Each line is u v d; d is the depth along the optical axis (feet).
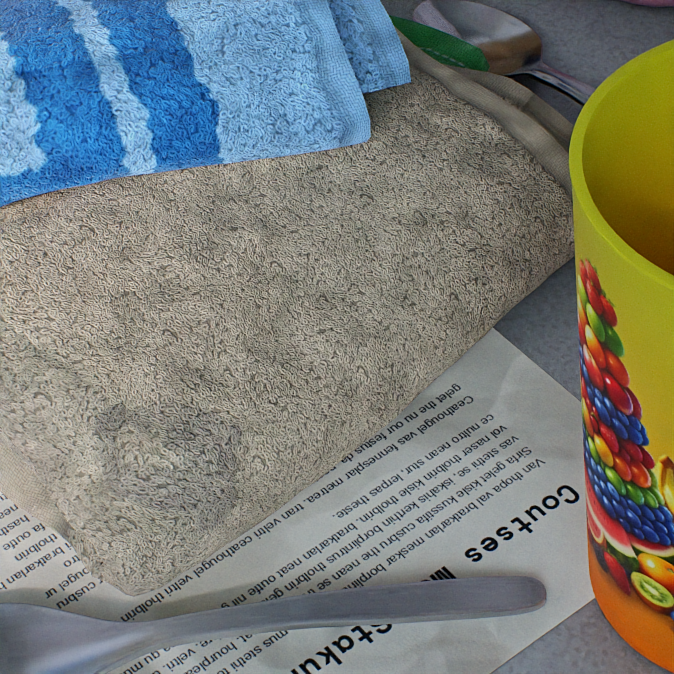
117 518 1.289
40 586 1.372
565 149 1.594
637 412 1.090
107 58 1.377
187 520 1.307
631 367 1.064
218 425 1.318
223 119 1.392
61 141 1.356
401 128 1.507
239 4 1.424
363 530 1.390
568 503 1.396
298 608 1.308
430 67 1.581
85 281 1.339
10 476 1.355
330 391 1.372
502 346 1.515
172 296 1.351
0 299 1.309
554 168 1.519
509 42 1.778
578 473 1.416
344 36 1.494
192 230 1.394
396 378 1.408
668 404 1.058
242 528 1.349
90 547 1.336
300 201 1.442
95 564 1.335
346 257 1.424
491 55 1.777
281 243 1.412
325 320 1.389
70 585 1.371
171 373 1.319
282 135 1.411
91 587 1.368
